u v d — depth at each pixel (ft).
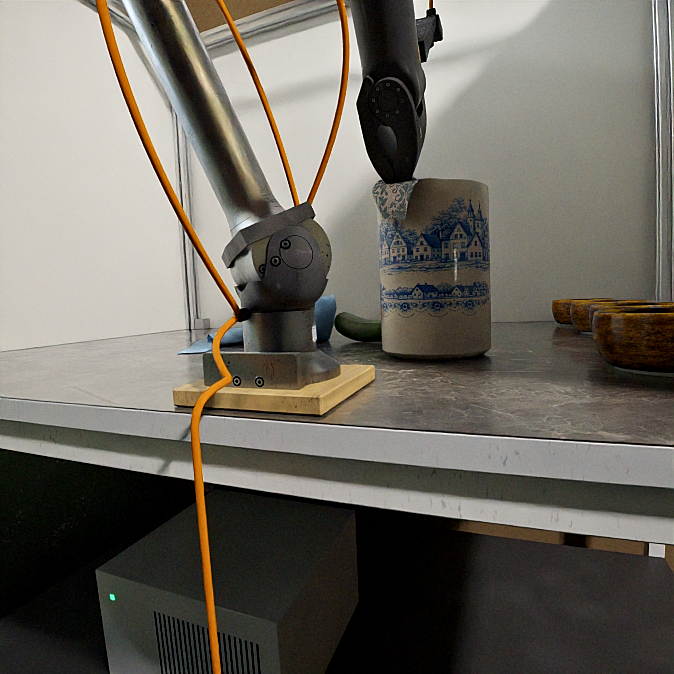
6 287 3.100
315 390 1.031
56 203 3.469
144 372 1.772
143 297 4.349
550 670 2.385
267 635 1.977
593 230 3.444
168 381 1.533
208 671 2.147
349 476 0.957
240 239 1.041
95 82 3.801
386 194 1.699
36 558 4.111
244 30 4.303
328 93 4.164
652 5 3.092
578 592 3.018
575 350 1.839
